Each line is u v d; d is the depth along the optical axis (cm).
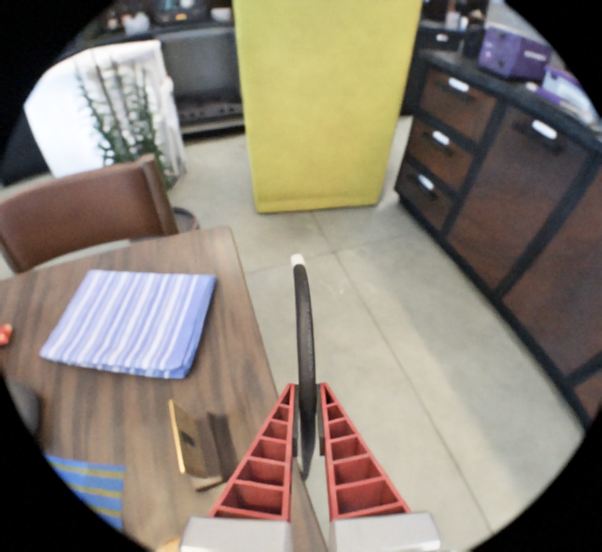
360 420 100.8
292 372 112.3
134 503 26.1
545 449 91.2
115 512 24.9
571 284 90.2
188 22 197.2
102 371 35.9
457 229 139.2
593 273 81.5
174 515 25.8
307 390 11.8
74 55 158.8
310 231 169.1
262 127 139.5
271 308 132.0
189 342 37.2
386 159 164.2
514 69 94.7
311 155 154.9
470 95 111.0
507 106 96.8
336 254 156.9
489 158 111.5
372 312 132.3
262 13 104.3
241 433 32.1
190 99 251.6
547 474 84.4
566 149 81.0
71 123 128.8
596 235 78.2
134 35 168.3
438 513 80.3
